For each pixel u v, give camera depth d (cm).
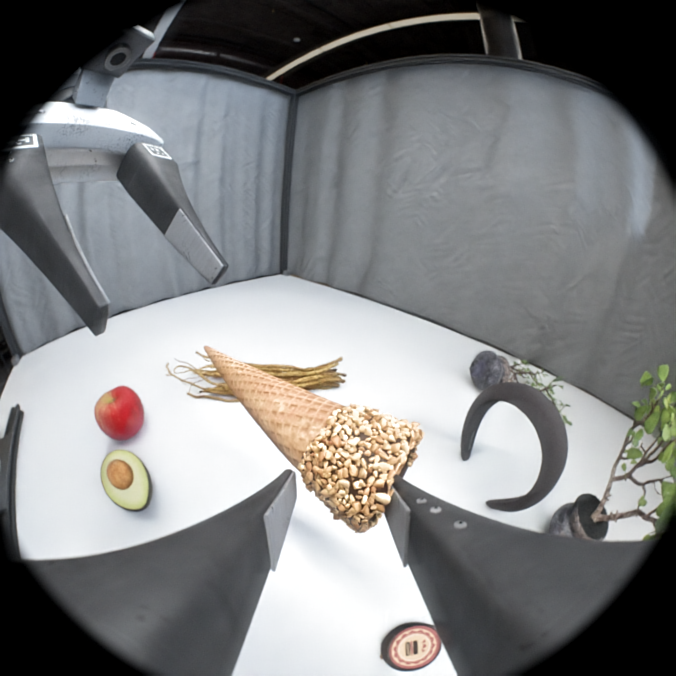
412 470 28.0
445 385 45.4
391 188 67.9
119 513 15.9
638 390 30.3
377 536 20.1
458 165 51.6
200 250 9.5
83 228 40.4
